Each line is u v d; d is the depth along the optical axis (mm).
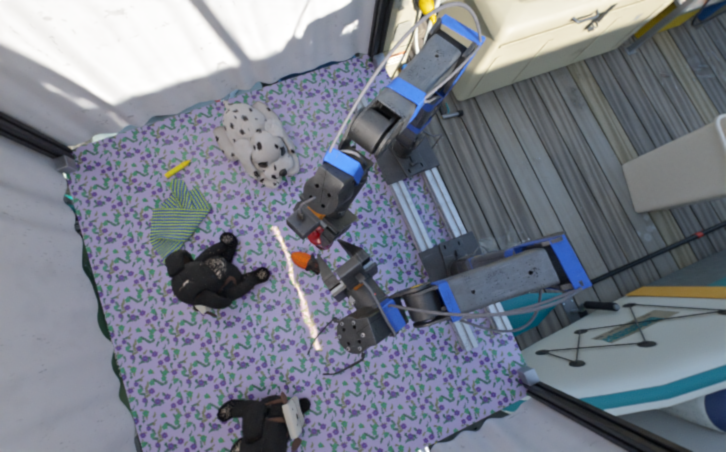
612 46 1910
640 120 1934
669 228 1809
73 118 850
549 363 1175
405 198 922
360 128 423
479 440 801
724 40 2083
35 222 763
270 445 630
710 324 1050
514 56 1563
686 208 1840
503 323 874
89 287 848
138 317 852
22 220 728
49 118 810
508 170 1816
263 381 841
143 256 882
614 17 1568
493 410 863
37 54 656
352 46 994
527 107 1900
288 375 848
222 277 737
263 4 749
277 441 644
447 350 885
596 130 1900
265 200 933
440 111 1837
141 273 873
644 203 1751
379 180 966
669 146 1586
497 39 1367
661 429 1335
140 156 935
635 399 932
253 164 862
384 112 465
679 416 1314
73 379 704
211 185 931
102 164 923
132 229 894
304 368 853
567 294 420
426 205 960
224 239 831
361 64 1037
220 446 807
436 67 463
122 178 919
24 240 714
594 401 962
